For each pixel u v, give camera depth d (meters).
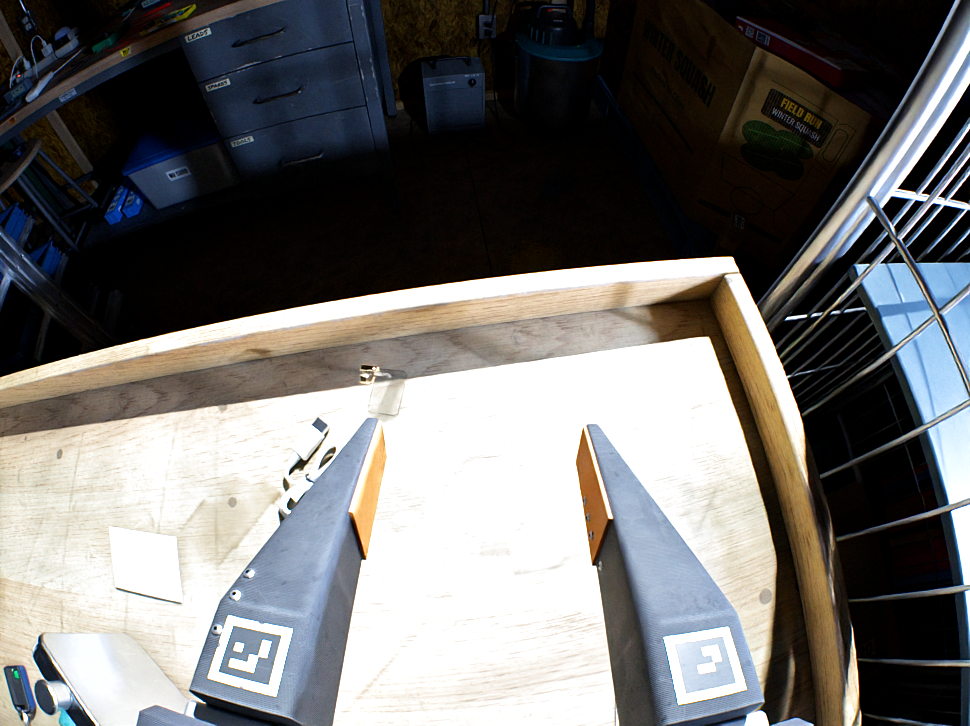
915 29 1.308
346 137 1.224
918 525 0.911
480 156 1.713
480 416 0.337
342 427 0.332
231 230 1.561
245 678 0.063
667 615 0.079
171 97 1.481
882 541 1.041
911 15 1.233
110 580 0.266
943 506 0.205
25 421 0.322
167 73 1.368
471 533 0.300
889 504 1.061
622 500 0.110
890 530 1.035
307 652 0.072
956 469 0.211
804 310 1.416
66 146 1.413
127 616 0.254
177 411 0.334
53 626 0.236
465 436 0.330
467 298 0.334
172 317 1.389
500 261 1.474
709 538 0.295
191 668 0.244
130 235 1.588
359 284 1.434
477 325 0.367
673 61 1.191
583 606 0.277
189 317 1.387
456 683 0.254
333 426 0.332
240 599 0.077
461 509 0.307
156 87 1.404
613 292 0.353
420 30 1.545
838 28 1.186
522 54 1.456
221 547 0.288
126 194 1.357
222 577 0.278
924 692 0.771
